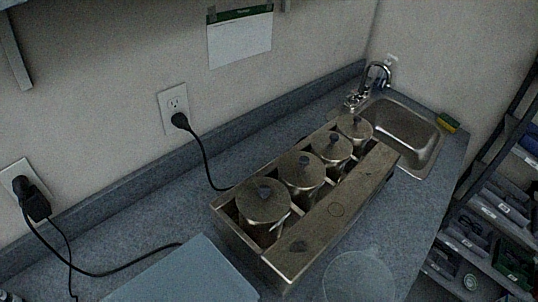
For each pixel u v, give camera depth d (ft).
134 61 1.374
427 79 3.235
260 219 1.303
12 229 1.145
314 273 1.602
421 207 2.061
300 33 2.388
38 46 0.900
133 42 1.303
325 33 2.700
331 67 3.223
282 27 2.161
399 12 3.081
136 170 1.799
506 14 2.044
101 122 1.403
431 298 3.932
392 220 1.952
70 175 1.383
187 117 1.914
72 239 1.528
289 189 1.556
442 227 2.961
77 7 0.957
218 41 1.757
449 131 3.015
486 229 3.017
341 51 3.193
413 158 3.276
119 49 1.261
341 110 3.083
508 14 2.025
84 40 1.078
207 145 2.190
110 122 1.454
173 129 1.871
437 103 3.269
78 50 1.080
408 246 1.770
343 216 1.512
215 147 2.285
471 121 2.969
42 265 1.327
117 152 1.604
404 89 3.579
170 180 2.064
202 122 2.091
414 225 1.918
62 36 0.975
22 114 0.980
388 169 1.844
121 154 1.638
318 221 1.476
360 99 3.143
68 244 1.448
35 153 1.128
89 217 1.579
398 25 3.187
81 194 1.512
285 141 2.580
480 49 2.489
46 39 0.917
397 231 1.873
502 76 2.403
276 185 1.476
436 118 3.219
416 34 3.057
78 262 1.424
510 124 2.254
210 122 2.162
